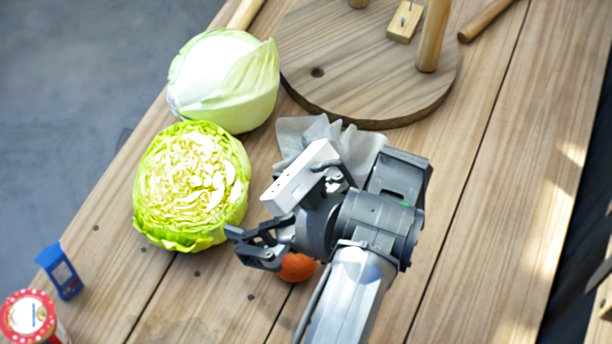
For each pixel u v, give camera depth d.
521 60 1.169
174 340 0.895
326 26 1.154
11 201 1.992
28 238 1.929
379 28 1.155
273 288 0.939
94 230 0.975
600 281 0.677
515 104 1.117
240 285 0.940
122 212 0.993
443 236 0.986
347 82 1.091
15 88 2.218
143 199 0.900
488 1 1.242
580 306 1.236
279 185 0.694
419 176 0.666
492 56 1.170
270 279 0.946
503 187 1.032
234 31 0.997
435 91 1.086
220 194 0.907
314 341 0.551
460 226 0.996
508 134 1.084
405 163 0.661
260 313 0.919
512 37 1.196
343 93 1.079
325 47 1.129
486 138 1.079
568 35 1.206
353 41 1.137
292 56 1.117
